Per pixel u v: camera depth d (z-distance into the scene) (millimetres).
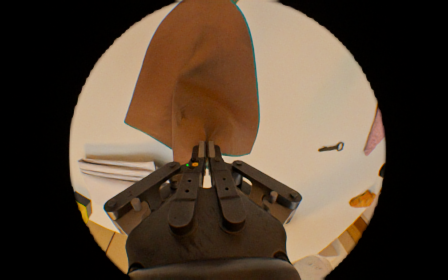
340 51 242
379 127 305
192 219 64
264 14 209
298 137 323
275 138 319
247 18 211
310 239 547
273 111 290
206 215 74
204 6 192
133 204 75
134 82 239
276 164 351
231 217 64
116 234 1656
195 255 56
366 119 320
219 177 92
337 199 447
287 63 251
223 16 205
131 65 225
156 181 92
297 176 376
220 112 174
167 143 297
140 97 237
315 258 297
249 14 208
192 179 89
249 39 227
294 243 543
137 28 197
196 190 81
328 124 316
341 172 391
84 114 248
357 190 443
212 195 86
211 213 75
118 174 276
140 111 252
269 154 336
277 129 309
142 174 272
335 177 397
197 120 169
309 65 254
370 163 393
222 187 84
